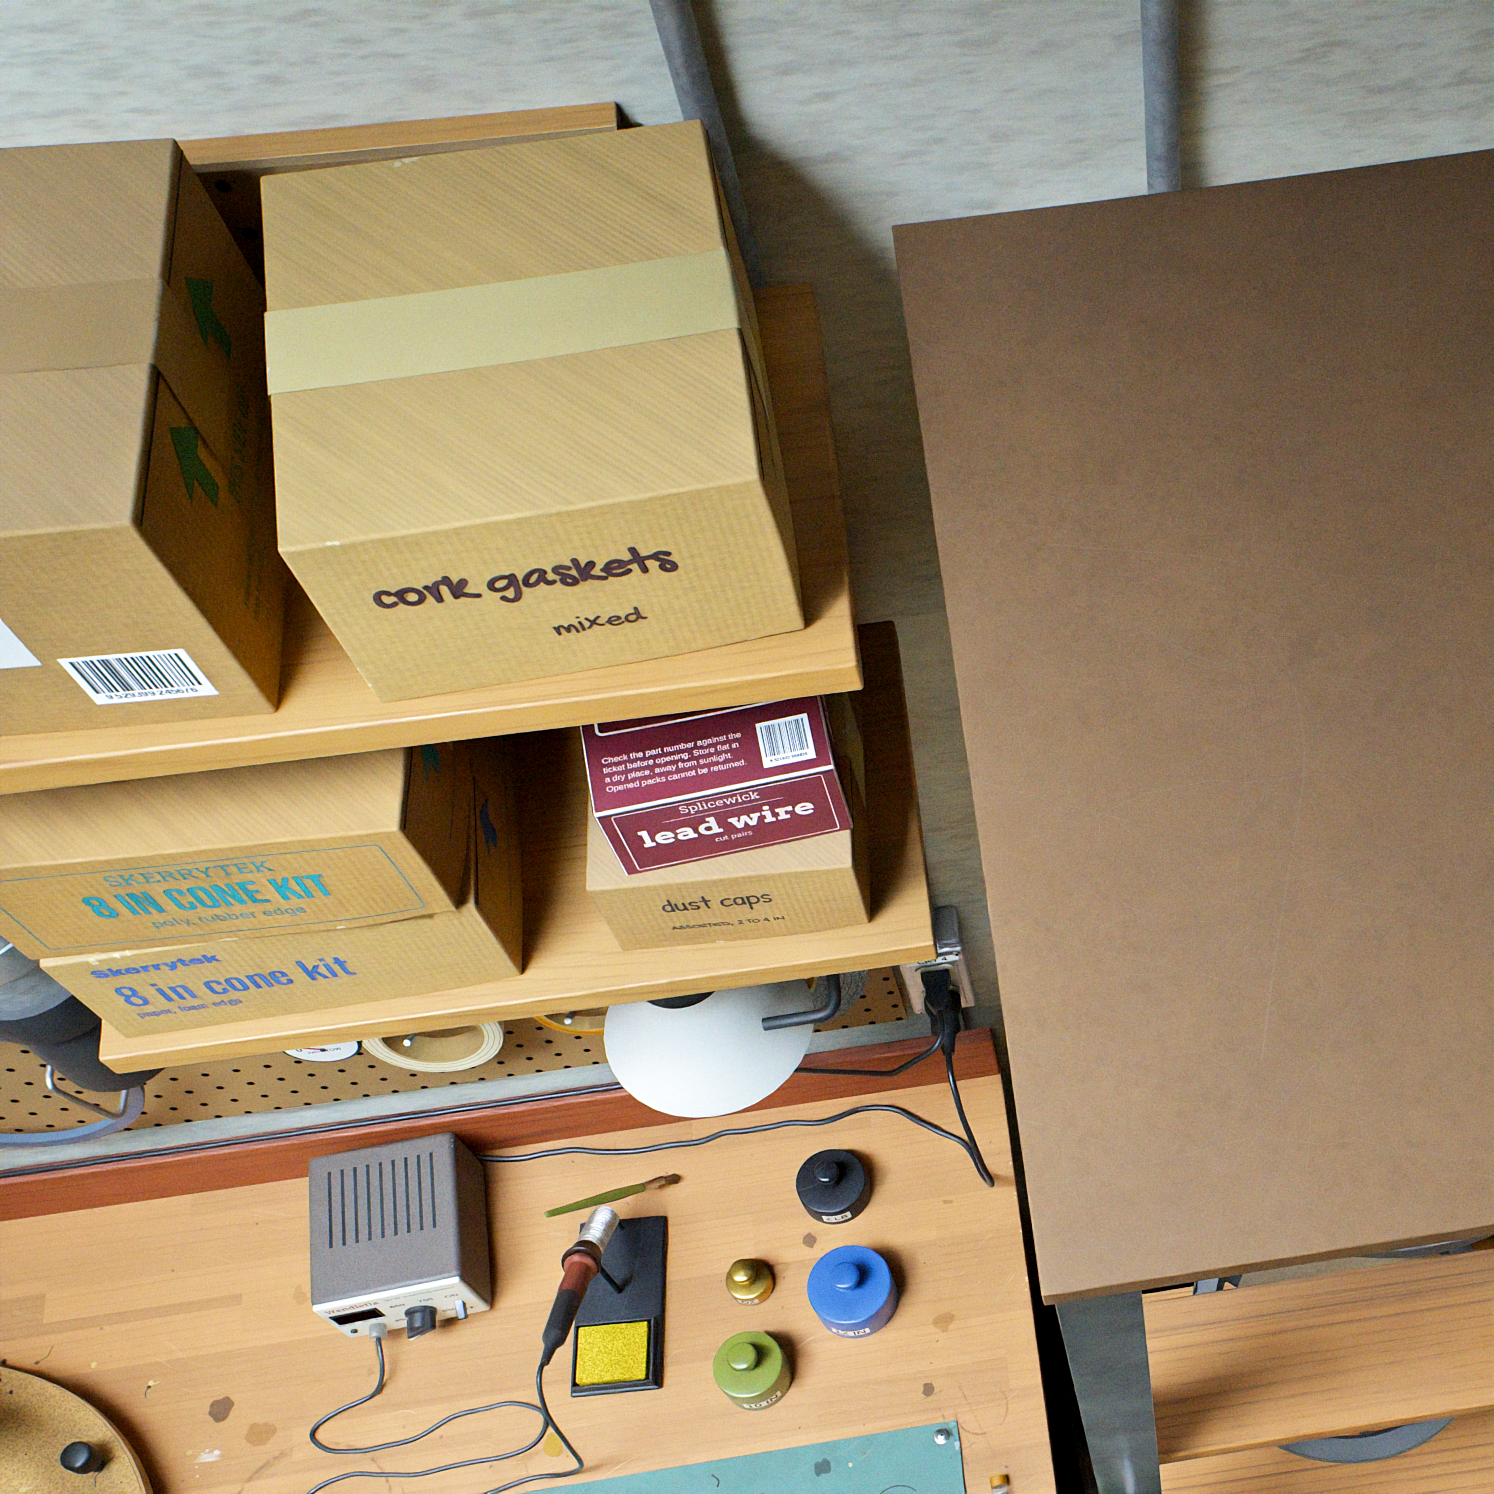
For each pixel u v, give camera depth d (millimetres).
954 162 970
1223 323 916
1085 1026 754
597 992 1098
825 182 969
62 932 989
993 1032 1821
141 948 1011
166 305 808
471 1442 1659
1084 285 928
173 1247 1741
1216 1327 1025
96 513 758
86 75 871
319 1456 1656
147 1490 1605
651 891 1052
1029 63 929
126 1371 1691
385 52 879
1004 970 765
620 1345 1671
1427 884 781
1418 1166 726
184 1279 1727
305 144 901
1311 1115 736
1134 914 776
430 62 886
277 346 819
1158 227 944
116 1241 1744
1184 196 953
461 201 857
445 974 1081
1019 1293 1711
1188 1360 1017
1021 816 797
